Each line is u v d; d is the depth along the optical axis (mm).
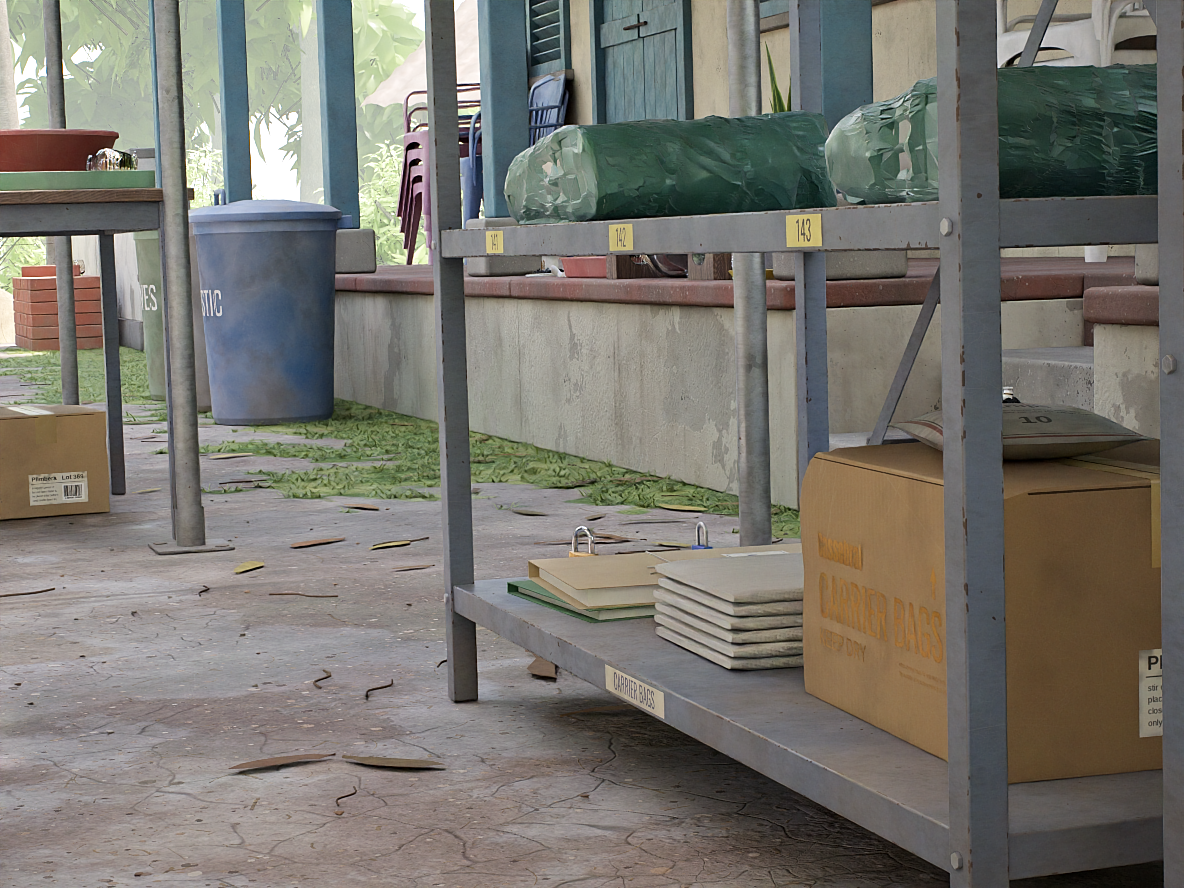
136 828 2062
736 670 2014
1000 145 1546
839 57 4325
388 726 2471
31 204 4015
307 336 6865
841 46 4325
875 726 1767
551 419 5688
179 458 3986
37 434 4556
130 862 1947
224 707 2601
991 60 1394
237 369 6843
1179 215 1279
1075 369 3905
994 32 1393
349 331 7750
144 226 4080
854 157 1675
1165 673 1318
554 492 4761
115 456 4965
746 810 2063
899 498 1695
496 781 2203
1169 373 1293
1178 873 1317
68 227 4038
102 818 2102
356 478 5176
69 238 5696
